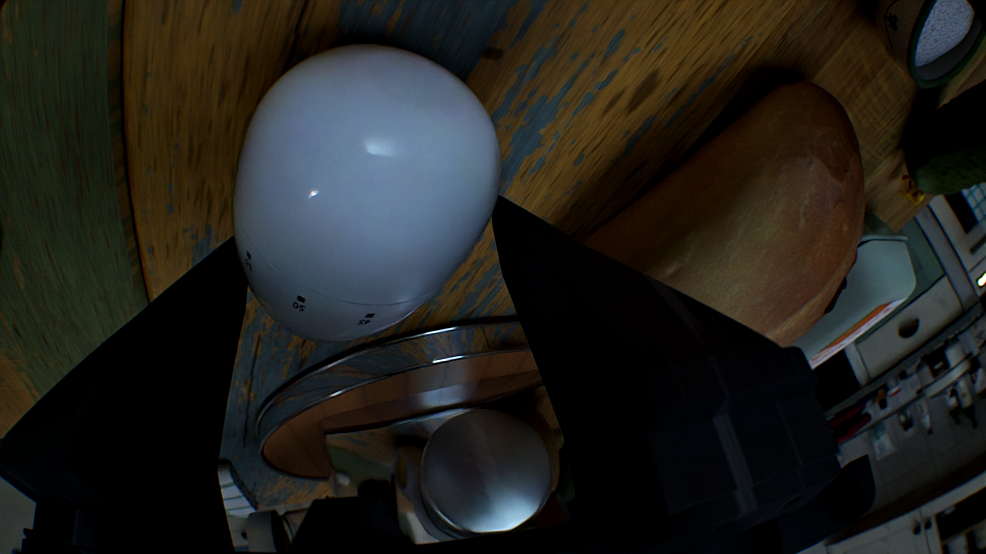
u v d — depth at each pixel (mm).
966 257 1065
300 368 247
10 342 142
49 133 88
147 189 121
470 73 128
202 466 95
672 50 137
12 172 89
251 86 108
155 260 147
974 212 975
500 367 277
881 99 179
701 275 148
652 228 163
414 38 113
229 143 121
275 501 500
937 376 1266
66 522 63
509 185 176
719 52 140
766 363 62
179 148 115
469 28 115
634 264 165
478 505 194
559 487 264
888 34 108
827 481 58
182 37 88
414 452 260
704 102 162
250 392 254
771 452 60
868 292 245
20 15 56
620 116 159
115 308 157
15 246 109
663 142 177
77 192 108
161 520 76
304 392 246
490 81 133
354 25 104
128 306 159
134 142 106
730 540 75
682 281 152
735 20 128
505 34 119
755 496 57
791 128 133
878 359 1444
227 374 111
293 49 104
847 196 130
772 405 64
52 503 64
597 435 84
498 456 206
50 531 61
